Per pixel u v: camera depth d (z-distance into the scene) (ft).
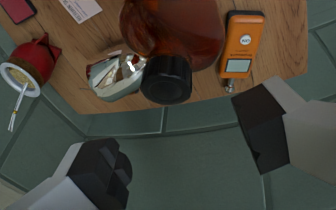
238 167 1.050
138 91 1.410
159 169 1.275
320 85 1.193
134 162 1.403
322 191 0.653
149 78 0.389
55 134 1.544
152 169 1.295
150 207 1.038
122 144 1.600
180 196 1.040
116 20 1.207
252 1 1.003
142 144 1.527
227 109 1.470
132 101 1.576
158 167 1.292
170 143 1.435
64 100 1.786
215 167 1.122
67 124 1.706
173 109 1.714
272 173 0.908
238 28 0.993
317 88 1.190
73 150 0.182
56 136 1.544
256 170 0.975
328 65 1.272
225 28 1.070
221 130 1.341
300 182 0.770
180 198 1.027
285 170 0.880
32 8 1.248
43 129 1.463
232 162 1.098
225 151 1.188
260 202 0.796
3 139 1.130
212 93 1.383
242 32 1.000
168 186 1.134
